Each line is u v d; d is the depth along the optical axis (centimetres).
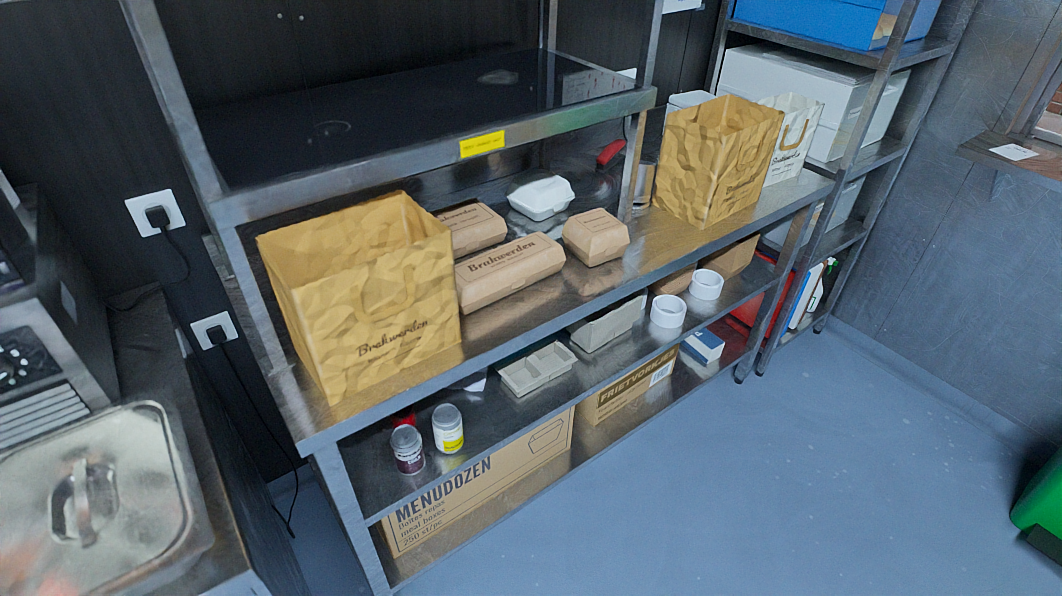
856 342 230.1
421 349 95.8
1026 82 153.2
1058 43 147.1
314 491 173.8
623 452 188.5
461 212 125.6
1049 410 178.7
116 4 86.5
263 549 90.5
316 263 92.6
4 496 67.4
